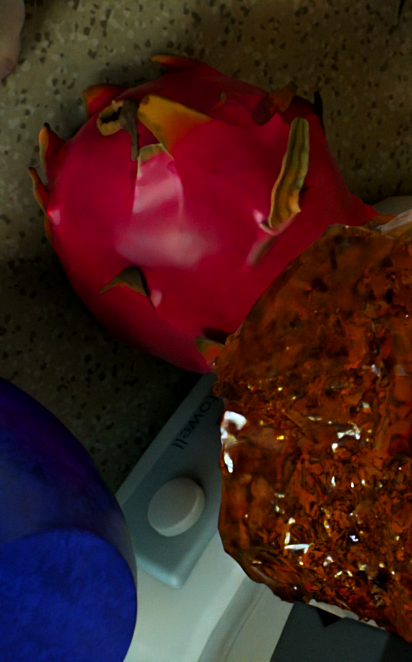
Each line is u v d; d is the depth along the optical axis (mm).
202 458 510
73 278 468
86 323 520
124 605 396
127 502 518
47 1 479
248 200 439
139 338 467
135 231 440
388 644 140
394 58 575
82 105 497
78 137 463
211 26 520
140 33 503
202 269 441
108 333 497
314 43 549
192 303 447
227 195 437
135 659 488
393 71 576
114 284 447
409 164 594
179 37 513
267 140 447
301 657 148
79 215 452
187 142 434
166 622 485
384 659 140
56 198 462
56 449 398
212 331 455
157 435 536
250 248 441
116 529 396
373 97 573
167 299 447
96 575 388
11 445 389
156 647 484
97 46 495
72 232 456
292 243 447
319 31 549
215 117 444
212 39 522
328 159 465
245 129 446
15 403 410
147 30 505
